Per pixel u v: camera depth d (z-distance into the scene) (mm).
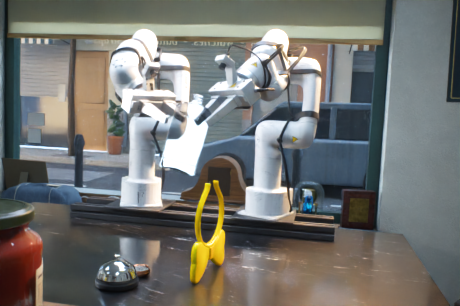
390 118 2418
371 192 2469
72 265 1087
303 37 2582
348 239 1410
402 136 2415
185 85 1523
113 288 943
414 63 2376
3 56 2927
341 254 1260
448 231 2412
